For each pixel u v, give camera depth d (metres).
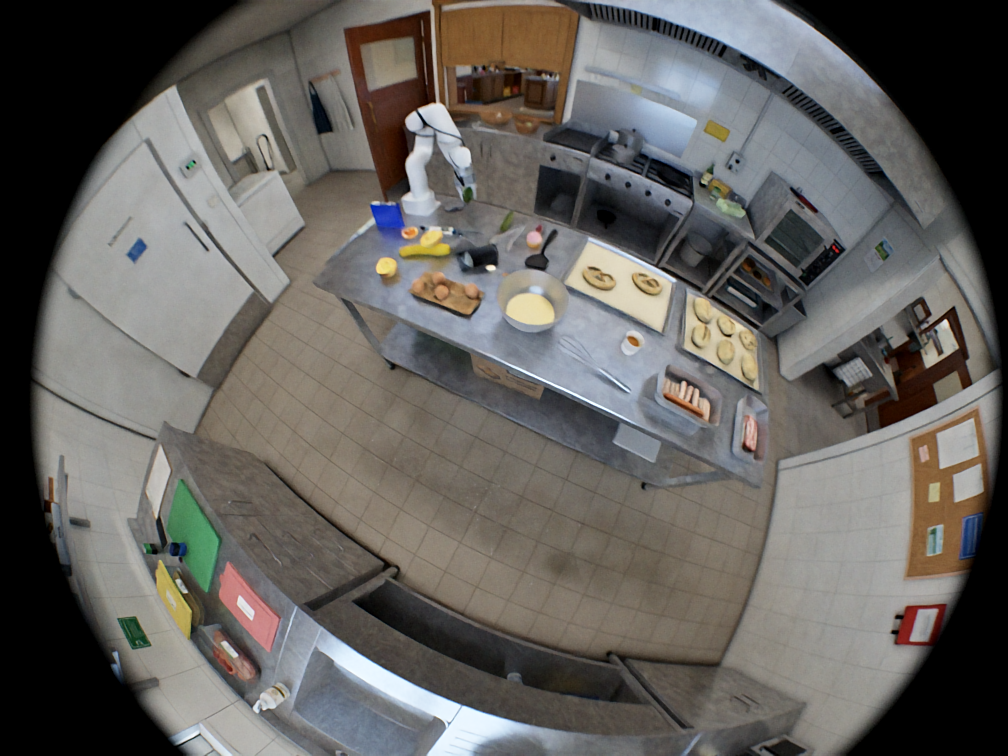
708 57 0.615
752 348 0.897
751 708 0.427
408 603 1.063
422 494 1.488
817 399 1.956
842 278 1.213
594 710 0.581
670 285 0.986
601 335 0.867
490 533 1.438
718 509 1.533
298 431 1.545
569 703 0.613
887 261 0.639
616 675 0.951
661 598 1.317
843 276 1.197
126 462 0.537
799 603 0.836
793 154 0.871
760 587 1.236
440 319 0.850
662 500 1.549
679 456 1.658
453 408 1.683
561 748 0.382
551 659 0.995
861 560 0.557
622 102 1.316
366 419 1.617
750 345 0.881
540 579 1.357
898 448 0.551
